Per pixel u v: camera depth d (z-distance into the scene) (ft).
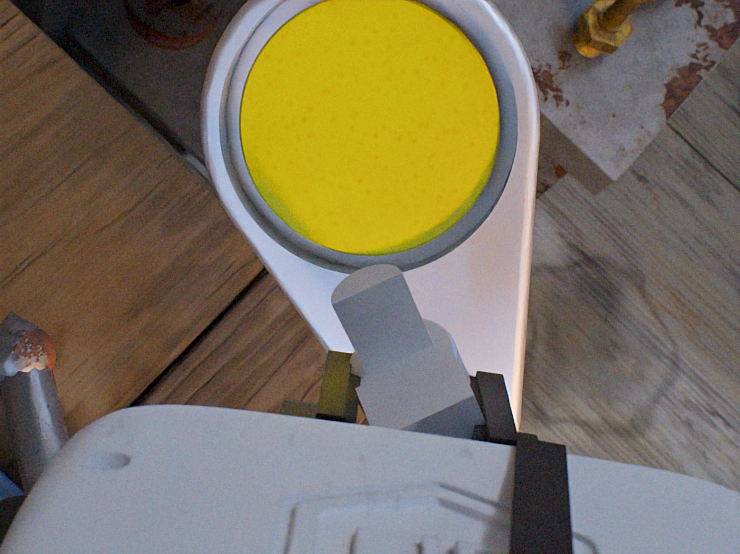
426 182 0.980
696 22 2.775
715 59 2.763
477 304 0.988
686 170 5.823
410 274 0.988
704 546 0.530
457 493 0.544
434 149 0.974
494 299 0.986
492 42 0.970
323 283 0.997
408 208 0.985
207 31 4.493
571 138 2.612
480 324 0.992
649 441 5.400
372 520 0.509
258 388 1.947
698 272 5.693
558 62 2.652
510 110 0.980
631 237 5.648
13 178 1.933
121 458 0.543
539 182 2.922
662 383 5.492
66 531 0.474
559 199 5.601
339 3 0.957
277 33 0.966
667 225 5.716
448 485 0.546
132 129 2.008
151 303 1.938
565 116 2.621
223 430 0.575
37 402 0.968
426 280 0.988
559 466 0.572
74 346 1.889
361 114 0.973
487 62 0.974
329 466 0.548
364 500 0.518
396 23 0.956
